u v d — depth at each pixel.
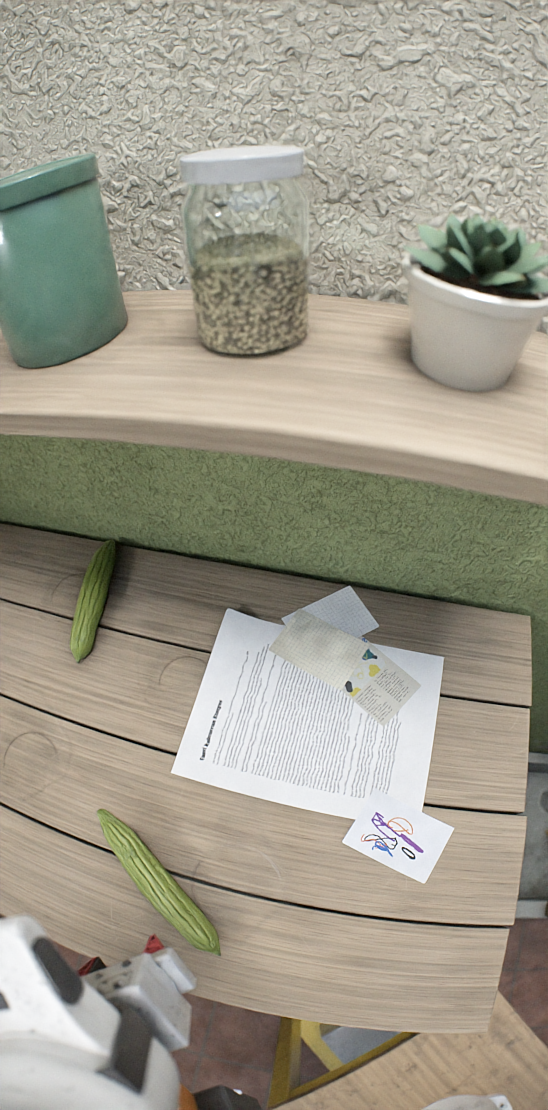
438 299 0.201
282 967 0.370
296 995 0.351
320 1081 0.406
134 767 0.494
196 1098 0.140
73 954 0.939
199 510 0.591
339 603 0.617
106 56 0.174
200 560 0.657
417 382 0.248
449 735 0.516
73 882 0.411
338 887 0.421
